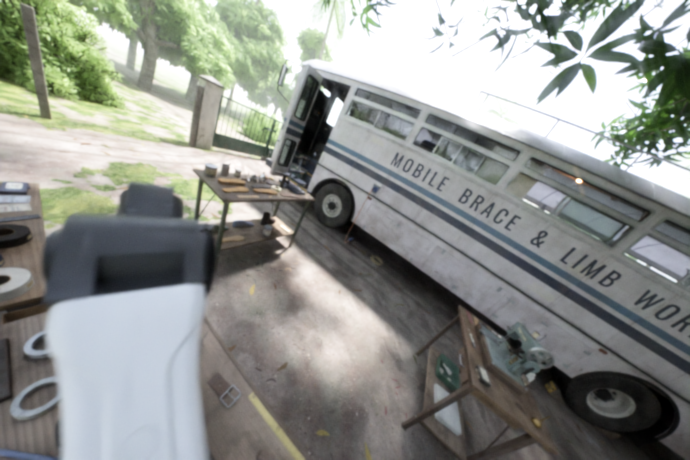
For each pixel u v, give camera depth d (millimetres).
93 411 64
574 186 2812
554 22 1021
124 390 71
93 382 67
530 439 819
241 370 476
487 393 876
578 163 1776
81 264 81
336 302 2020
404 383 1514
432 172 2534
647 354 1670
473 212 2357
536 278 2104
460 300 3560
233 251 1948
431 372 1495
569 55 1049
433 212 2612
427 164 2549
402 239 2878
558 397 2168
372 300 2332
